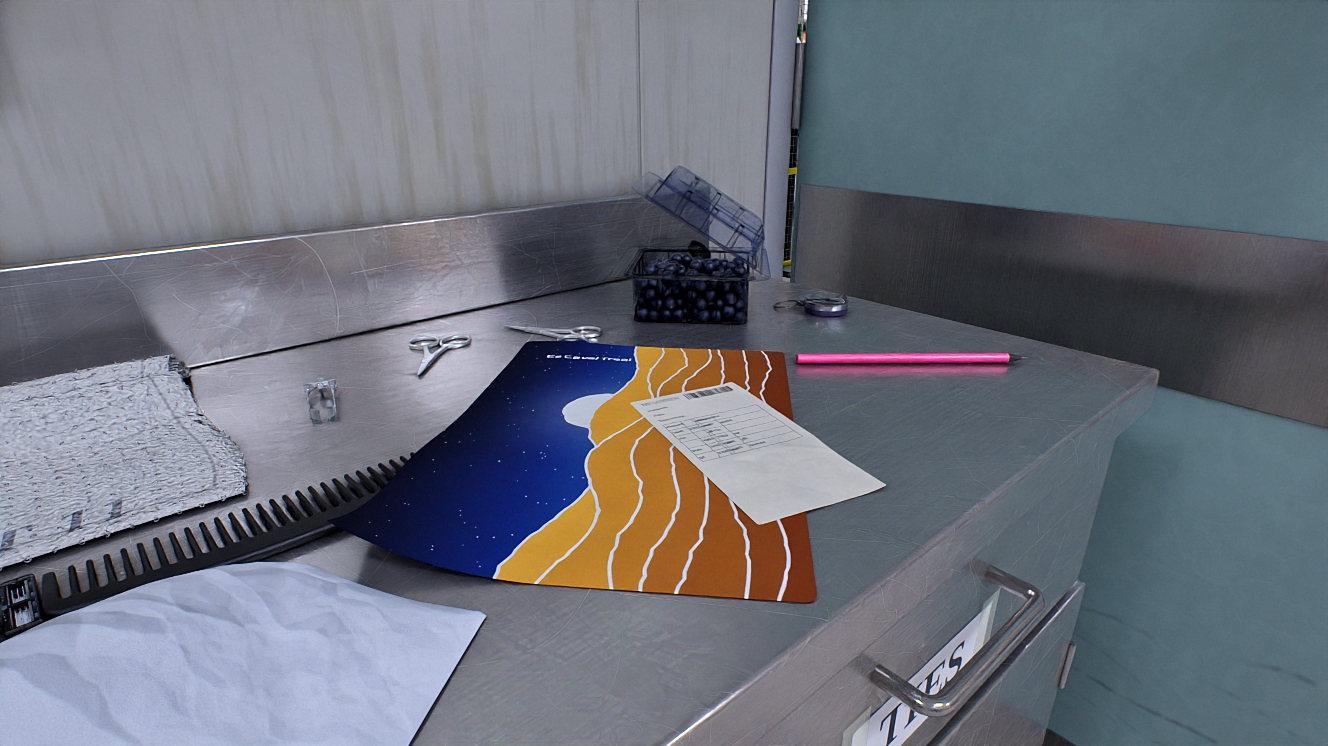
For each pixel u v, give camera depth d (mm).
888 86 800
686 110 786
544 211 682
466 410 450
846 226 888
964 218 770
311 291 562
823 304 640
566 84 679
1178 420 665
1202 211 611
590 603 280
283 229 552
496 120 643
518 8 627
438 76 597
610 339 583
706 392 476
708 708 232
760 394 474
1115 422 471
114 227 483
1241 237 594
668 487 361
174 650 195
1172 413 667
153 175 489
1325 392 578
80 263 462
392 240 593
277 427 429
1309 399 587
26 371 460
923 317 639
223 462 380
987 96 721
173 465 375
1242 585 659
